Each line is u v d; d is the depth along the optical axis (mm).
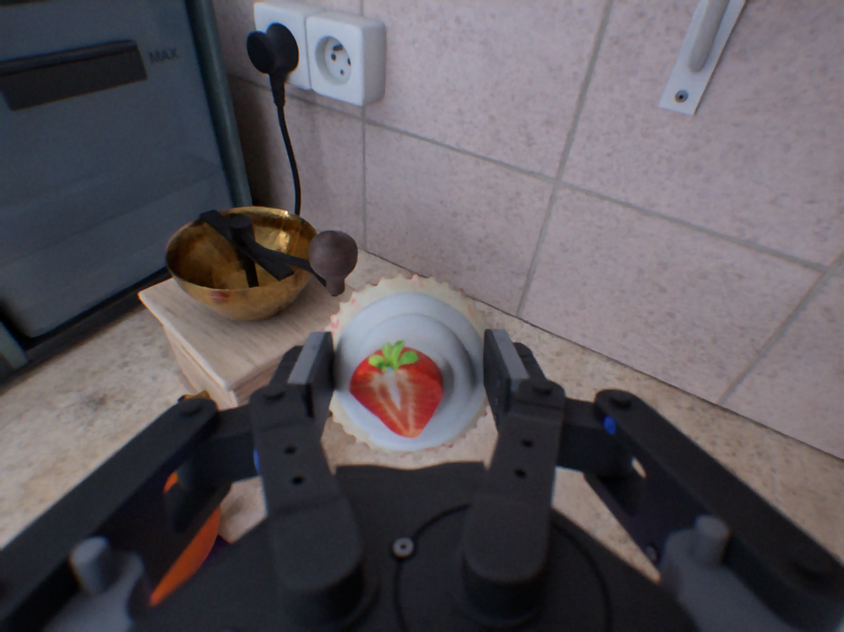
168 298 332
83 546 74
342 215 552
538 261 447
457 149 426
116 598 74
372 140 468
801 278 339
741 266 356
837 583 69
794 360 375
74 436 358
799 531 78
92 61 336
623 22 309
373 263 554
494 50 360
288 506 76
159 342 435
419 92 413
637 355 449
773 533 78
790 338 367
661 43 305
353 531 68
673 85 310
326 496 78
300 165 542
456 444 382
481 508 73
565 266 435
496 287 492
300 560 64
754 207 330
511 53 355
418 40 387
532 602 65
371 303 163
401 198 491
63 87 327
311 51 405
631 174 360
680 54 299
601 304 438
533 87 361
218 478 112
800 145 297
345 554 65
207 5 397
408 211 496
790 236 328
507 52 356
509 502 74
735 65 292
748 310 371
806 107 286
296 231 350
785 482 383
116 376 403
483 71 374
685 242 367
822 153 294
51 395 383
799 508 366
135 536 87
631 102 332
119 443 357
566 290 449
